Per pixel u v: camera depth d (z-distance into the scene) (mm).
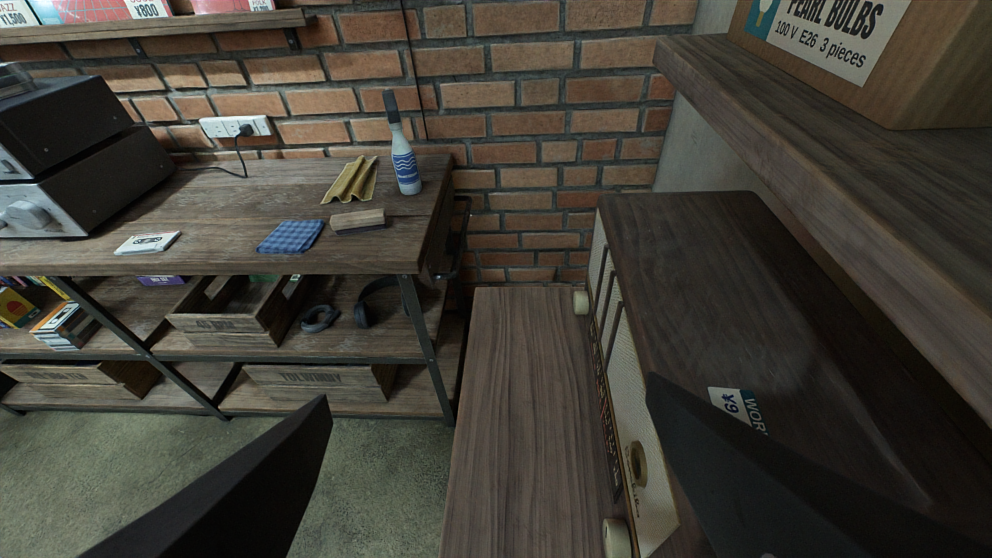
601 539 373
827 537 53
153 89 973
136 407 1276
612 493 373
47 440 1290
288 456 80
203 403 1217
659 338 277
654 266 335
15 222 797
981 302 107
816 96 228
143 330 1076
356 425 1264
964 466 204
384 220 770
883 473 204
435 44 877
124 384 1227
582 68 884
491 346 553
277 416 1261
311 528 1050
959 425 320
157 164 972
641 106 946
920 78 173
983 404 105
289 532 81
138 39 893
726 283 314
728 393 242
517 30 842
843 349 262
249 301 1123
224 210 886
